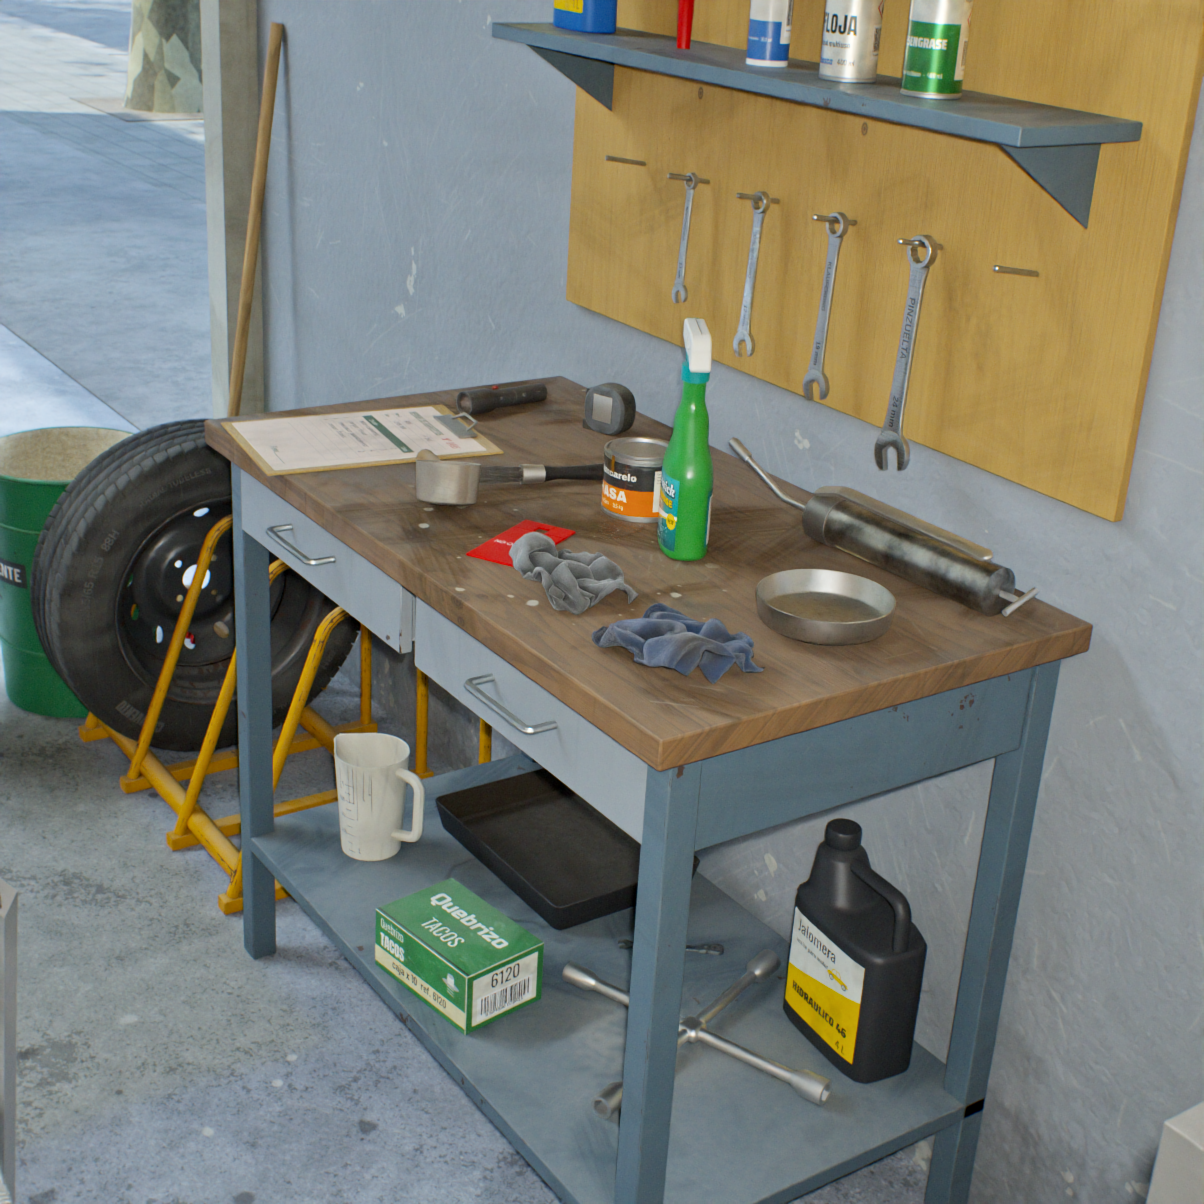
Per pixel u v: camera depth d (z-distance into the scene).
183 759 3.349
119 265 7.191
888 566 2.032
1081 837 2.045
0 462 3.471
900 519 2.006
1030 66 1.885
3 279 6.851
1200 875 1.909
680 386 2.547
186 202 8.533
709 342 1.966
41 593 3.124
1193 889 1.920
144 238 7.706
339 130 3.307
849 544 2.072
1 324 6.251
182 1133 2.379
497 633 1.847
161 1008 2.631
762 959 2.388
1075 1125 2.136
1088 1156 2.126
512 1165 2.358
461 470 2.095
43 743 3.376
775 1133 2.110
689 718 1.669
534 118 2.744
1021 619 1.945
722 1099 2.163
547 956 2.425
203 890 2.934
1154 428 1.856
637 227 2.533
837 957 2.189
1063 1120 2.151
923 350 2.094
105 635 3.123
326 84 3.319
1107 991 2.053
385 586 2.123
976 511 2.095
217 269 3.709
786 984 2.319
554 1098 2.146
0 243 7.446
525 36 2.364
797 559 2.076
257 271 3.715
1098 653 1.975
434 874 2.603
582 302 2.686
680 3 2.204
